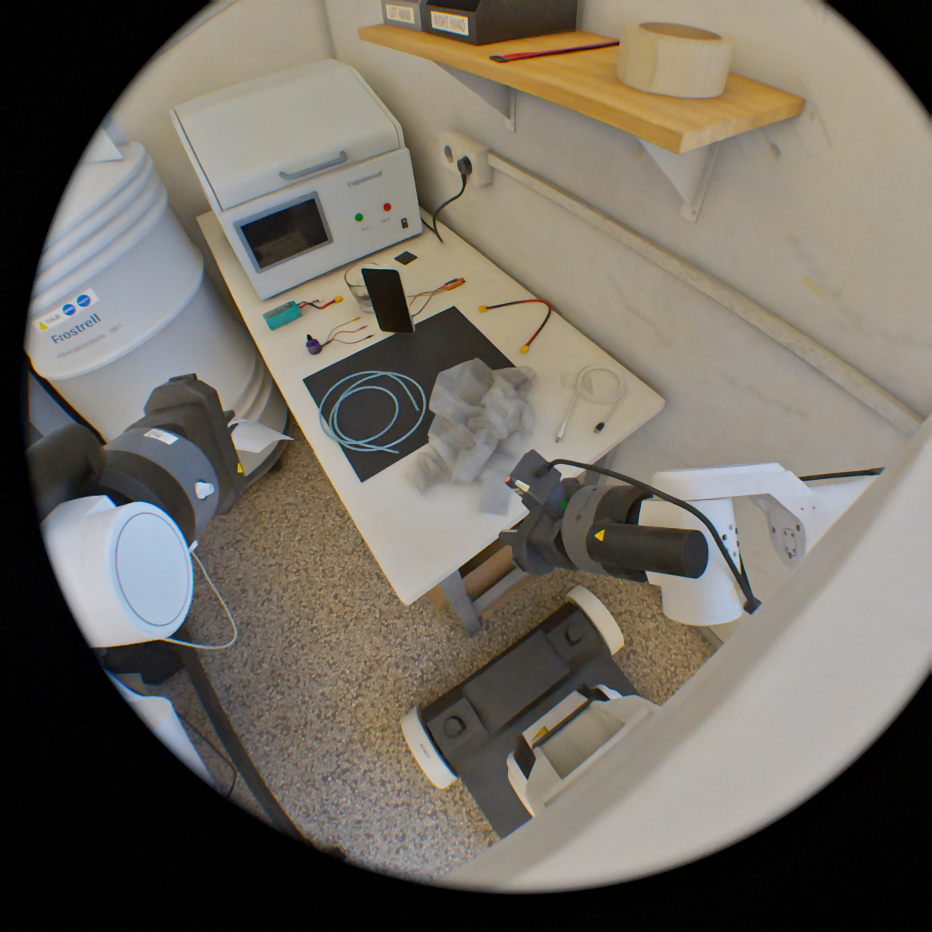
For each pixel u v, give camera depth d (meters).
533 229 0.920
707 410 0.775
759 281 0.570
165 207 0.907
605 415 0.800
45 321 0.729
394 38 0.549
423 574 0.622
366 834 0.903
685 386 0.790
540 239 0.918
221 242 1.168
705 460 0.847
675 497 0.318
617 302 0.825
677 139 0.323
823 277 0.496
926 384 0.448
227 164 0.804
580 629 1.019
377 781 0.990
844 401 0.550
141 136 1.041
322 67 0.989
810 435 0.620
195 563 1.328
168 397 0.317
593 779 0.095
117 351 0.874
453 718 0.899
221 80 1.095
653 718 0.124
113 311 0.830
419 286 1.031
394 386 0.834
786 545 0.346
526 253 0.986
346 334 0.929
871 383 0.501
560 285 0.943
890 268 0.427
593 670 1.029
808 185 0.456
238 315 1.607
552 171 0.783
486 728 0.932
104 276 0.782
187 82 1.035
